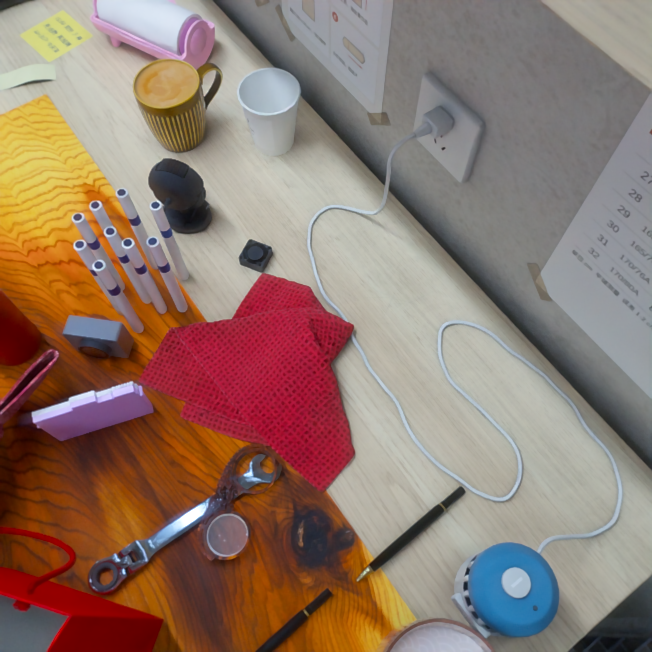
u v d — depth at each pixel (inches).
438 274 29.67
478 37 21.58
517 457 25.84
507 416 26.71
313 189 31.78
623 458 25.95
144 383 27.07
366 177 32.10
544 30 19.08
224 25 36.78
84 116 33.83
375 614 23.39
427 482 25.53
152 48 33.69
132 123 33.62
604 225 21.33
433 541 24.56
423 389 27.23
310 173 32.21
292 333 26.63
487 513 25.01
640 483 25.52
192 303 28.93
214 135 33.28
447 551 24.41
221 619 23.33
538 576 19.62
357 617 23.35
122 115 33.86
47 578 16.75
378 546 24.49
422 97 25.57
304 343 26.18
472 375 27.50
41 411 23.93
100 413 25.00
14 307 25.77
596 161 20.14
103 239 30.41
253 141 33.10
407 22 24.37
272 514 24.92
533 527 24.79
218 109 34.05
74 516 24.90
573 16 6.46
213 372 27.11
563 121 20.39
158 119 30.14
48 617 23.28
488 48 21.46
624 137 18.69
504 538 24.61
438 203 29.73
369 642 23.00
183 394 26.84
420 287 29.37
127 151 32.82
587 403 26.97
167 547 24.40
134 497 25.21
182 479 25.51
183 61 30.69
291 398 25.94
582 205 21.69
